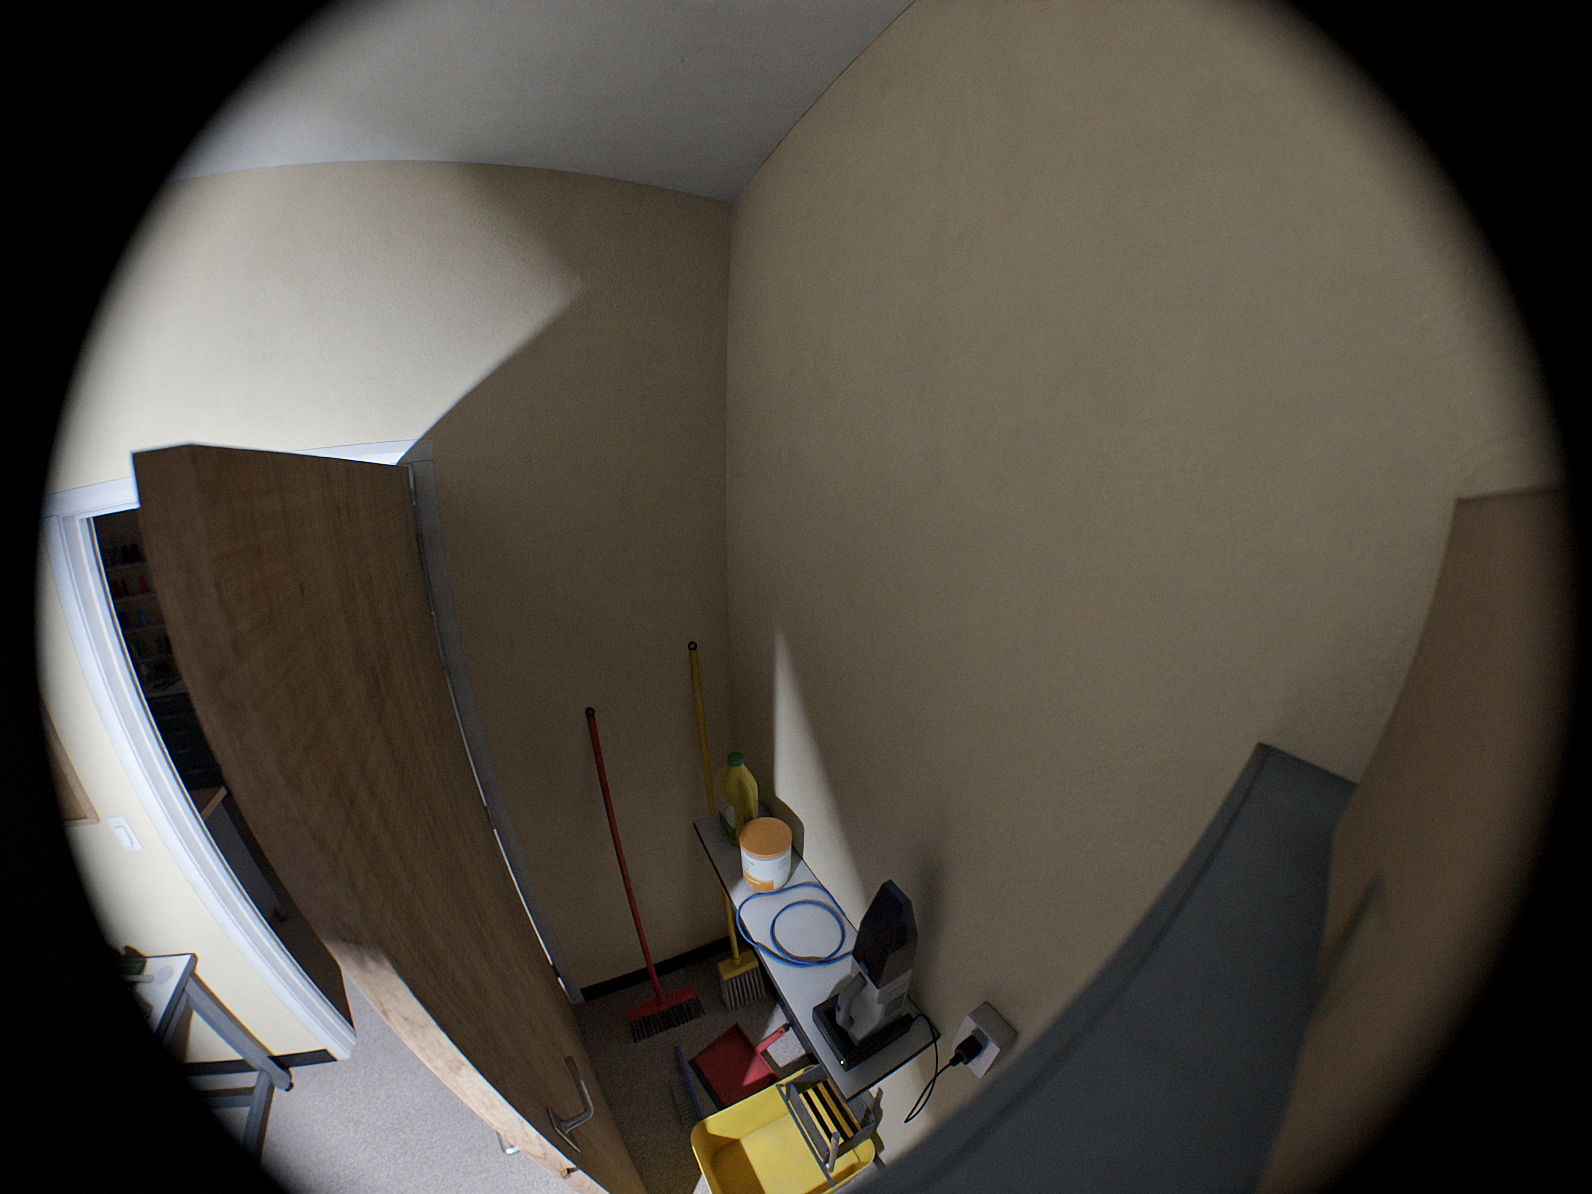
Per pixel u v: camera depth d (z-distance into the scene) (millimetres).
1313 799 209
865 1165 847
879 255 588
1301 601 252
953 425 533
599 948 1446
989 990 571
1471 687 82
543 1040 703
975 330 477
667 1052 1332
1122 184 294
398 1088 962
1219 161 222
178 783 687
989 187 411
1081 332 370
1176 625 341
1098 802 420
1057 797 465
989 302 452
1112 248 322
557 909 1316
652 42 472
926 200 491
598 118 638
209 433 566
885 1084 884
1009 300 429
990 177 405
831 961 830
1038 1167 79
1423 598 179
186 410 523
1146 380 329
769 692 1156
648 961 1359
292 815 211
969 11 344
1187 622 332
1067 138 320
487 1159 852
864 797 822
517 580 1030
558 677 1146
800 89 603
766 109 657
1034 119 339
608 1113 1021
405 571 718
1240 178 215
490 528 965
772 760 1204
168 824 621
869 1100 975
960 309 488
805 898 993
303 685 263
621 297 960
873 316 624
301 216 539
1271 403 249
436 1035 298
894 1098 853
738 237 994
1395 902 83
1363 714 216
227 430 589
